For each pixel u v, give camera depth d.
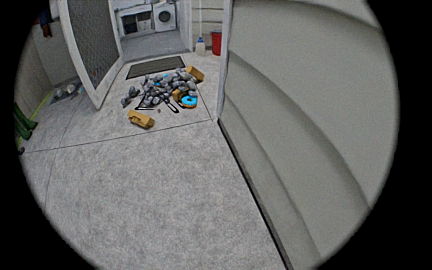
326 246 0.079
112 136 0.583
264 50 0.240
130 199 0.369
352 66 0.084
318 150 0.157
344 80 0.100
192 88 0.767
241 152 0.453
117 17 2.324
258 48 0.256
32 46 0.471
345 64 0.094
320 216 0.125
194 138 0.603
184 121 0.681
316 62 0.137
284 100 0.227
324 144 0.146
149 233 0.285
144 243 0.252
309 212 0.153
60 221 0.174
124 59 1.413
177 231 0.304
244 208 0.368
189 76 0.787
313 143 0.168
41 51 0.639
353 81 0.088
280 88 0.221
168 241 0.273
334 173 0.122
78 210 0.262
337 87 0.112
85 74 0.571
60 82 1.055
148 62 1.299
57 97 0.841
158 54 1.504
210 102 0.800
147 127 0.623
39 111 0.692
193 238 0.289
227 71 0.447
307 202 0.164
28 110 0.535
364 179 0.065
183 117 0.703
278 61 0.211
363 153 0.075
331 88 0.122
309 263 0.092
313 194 0.155
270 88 0.260
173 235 0.292
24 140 0.376
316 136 0.162
